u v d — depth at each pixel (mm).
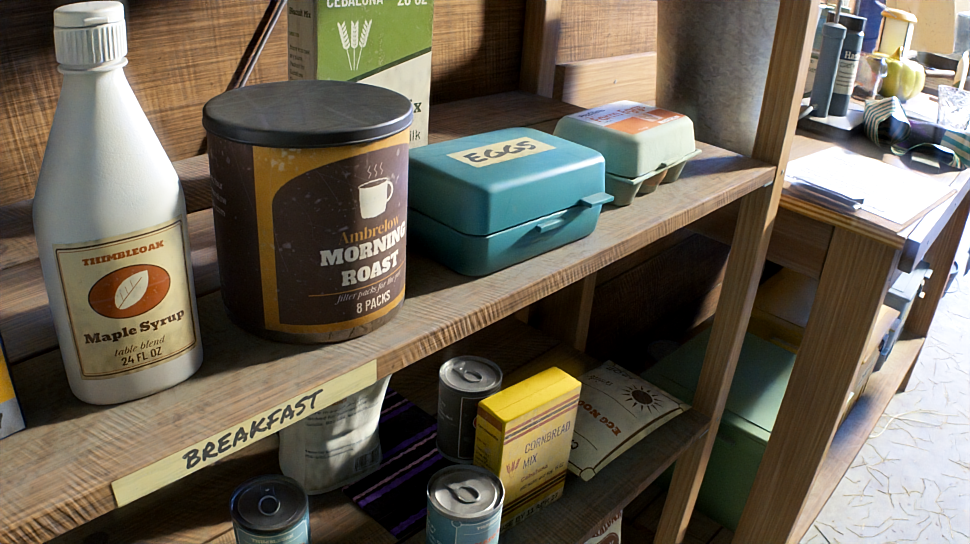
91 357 357
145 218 344
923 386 2125
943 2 2045
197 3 685
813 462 1050
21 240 545
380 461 881
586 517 844
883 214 901
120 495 333
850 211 901
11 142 596
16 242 541
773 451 1095
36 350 414
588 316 1319
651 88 1347
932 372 2200
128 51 651
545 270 559
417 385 1056
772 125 842
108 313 351
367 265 438
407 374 1078
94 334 352
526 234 550
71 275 333
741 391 1302
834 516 1614
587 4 1152
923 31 2123
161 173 347
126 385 374
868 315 930
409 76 685
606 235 626
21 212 593
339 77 632
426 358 1119
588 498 872
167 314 374
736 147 1069
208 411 381
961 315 2576
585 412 934
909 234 864
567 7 1118
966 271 1536
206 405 386
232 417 379
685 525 1154
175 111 714
